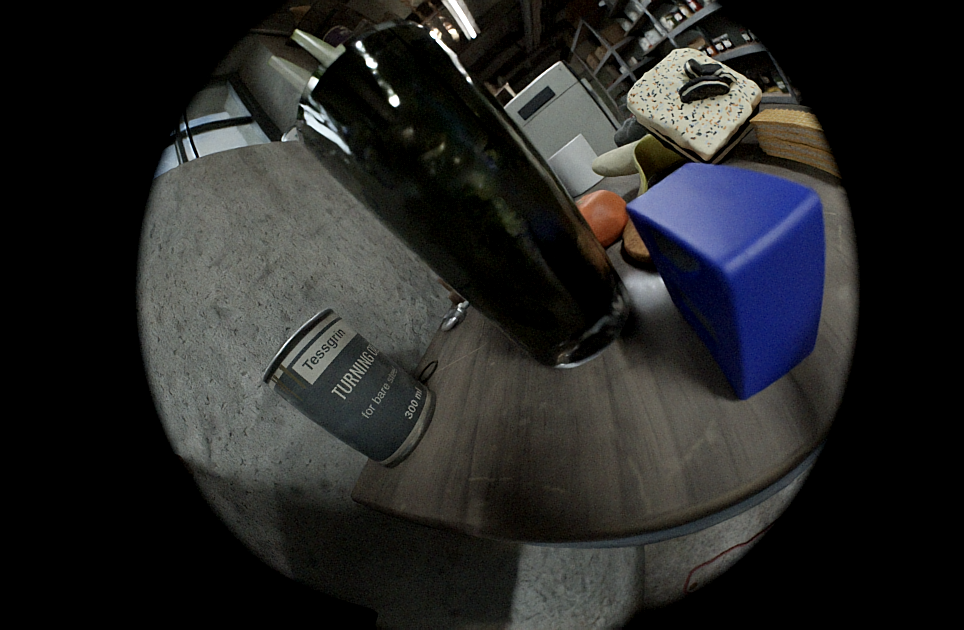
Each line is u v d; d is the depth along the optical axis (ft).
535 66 11.851
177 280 0.322
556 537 0.169
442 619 0.306
